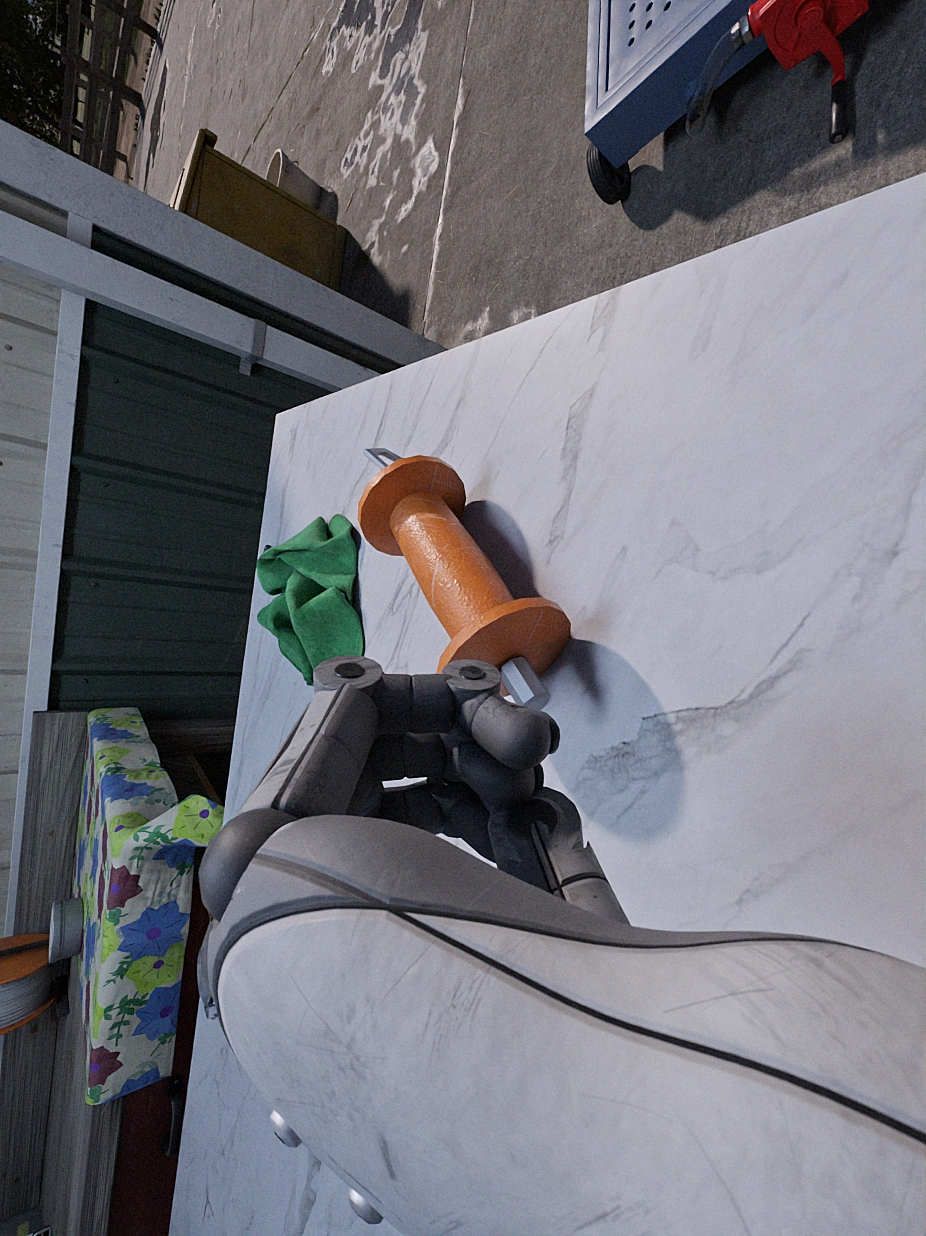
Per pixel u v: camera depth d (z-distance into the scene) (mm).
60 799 1183
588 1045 52
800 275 200
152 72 9555
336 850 70
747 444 211
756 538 206
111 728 1095
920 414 169
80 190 1050
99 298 1053
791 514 197
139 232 1119
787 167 923
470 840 135
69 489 1141
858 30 852
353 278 2280
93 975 823
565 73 1364
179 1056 873
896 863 166
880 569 175
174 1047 864
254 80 3832
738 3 834
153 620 1286
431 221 1820
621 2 1009
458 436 361
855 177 841
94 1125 775
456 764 134
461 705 125
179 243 1165
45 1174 1243
